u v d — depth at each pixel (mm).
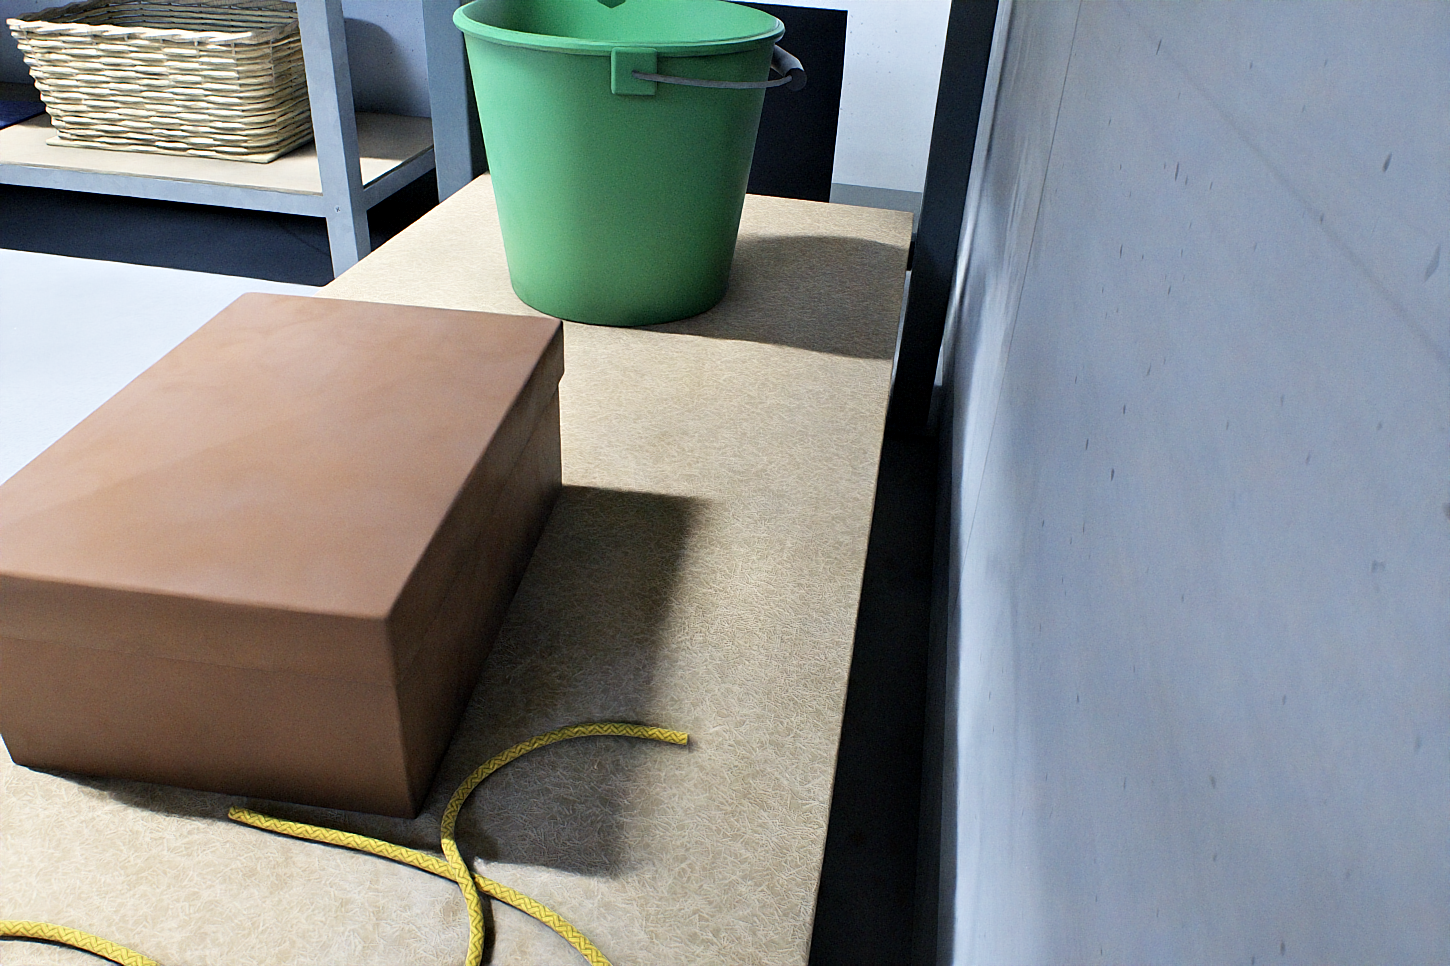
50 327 1221
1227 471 187
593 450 620
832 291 848
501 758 411
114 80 1291
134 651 354
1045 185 510
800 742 433
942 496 920
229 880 363
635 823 394
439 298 797
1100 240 343
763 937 356
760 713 446
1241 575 172
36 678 371
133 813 384
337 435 425
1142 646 225
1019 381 503
